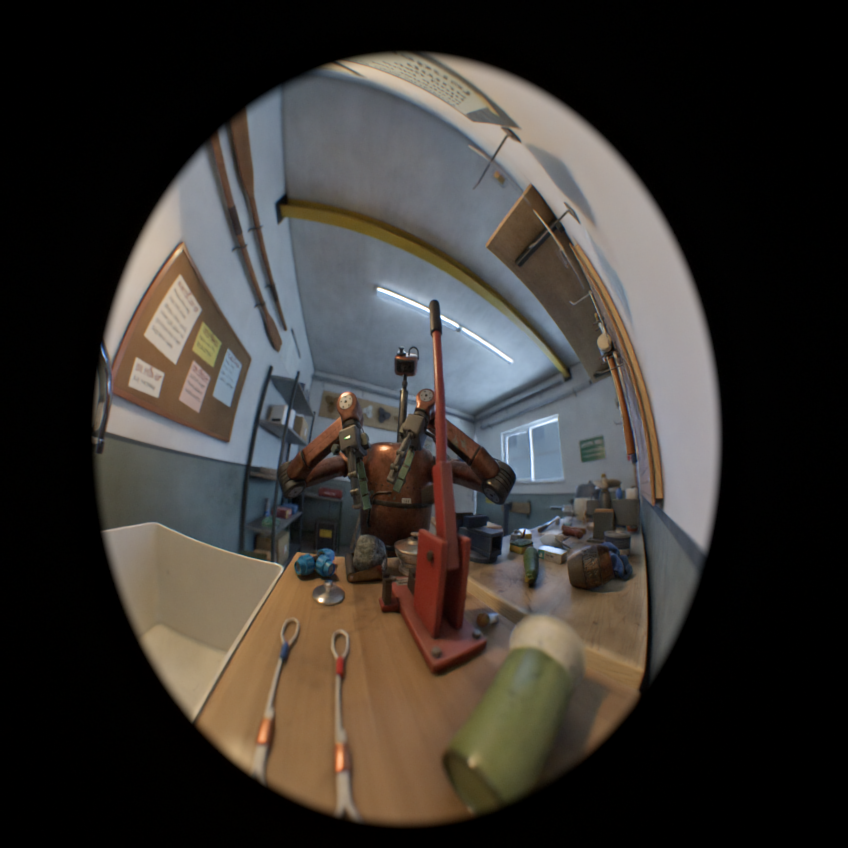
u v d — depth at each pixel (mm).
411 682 131
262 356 1230
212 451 742
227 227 405
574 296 508
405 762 50
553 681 61
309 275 1444
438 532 256
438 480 280
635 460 345
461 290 1586
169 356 334
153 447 305
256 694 66
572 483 2004
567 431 2184
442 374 344
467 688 118
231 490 972
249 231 569
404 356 945
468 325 2015
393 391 3823
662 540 99
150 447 289
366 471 808
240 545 1060
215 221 319
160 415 333
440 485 272
